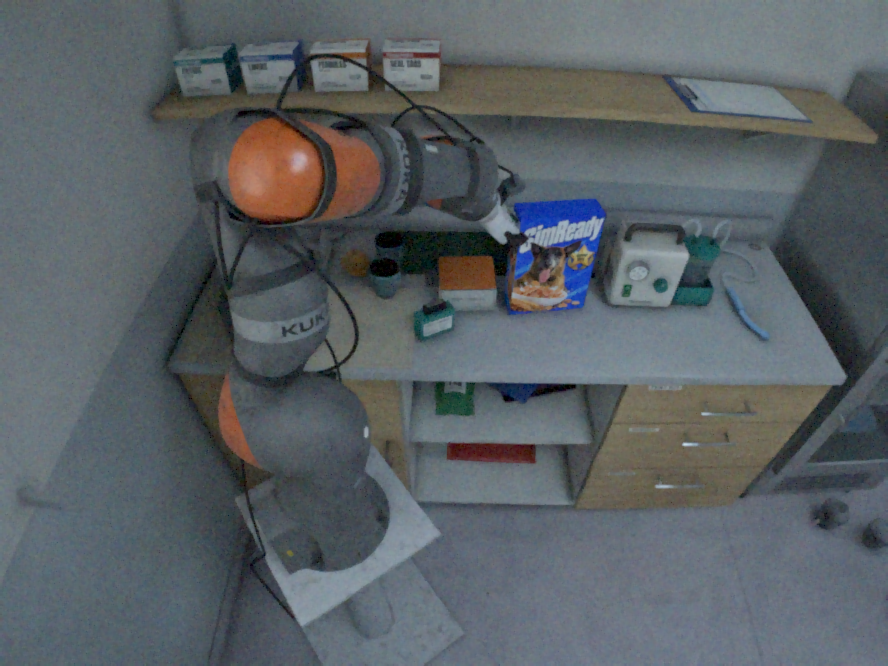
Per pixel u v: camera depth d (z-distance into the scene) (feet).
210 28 4.214
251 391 2.423
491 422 5.560
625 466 5.455
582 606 5.708
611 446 5.171
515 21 4.196
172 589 4.322
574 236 4.215
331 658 5.250
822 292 4.953
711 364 4.368
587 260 4.421
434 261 5.265
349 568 3.390
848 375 4.560
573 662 5.287
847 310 4.578
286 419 2.522
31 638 2.578
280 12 4.141
